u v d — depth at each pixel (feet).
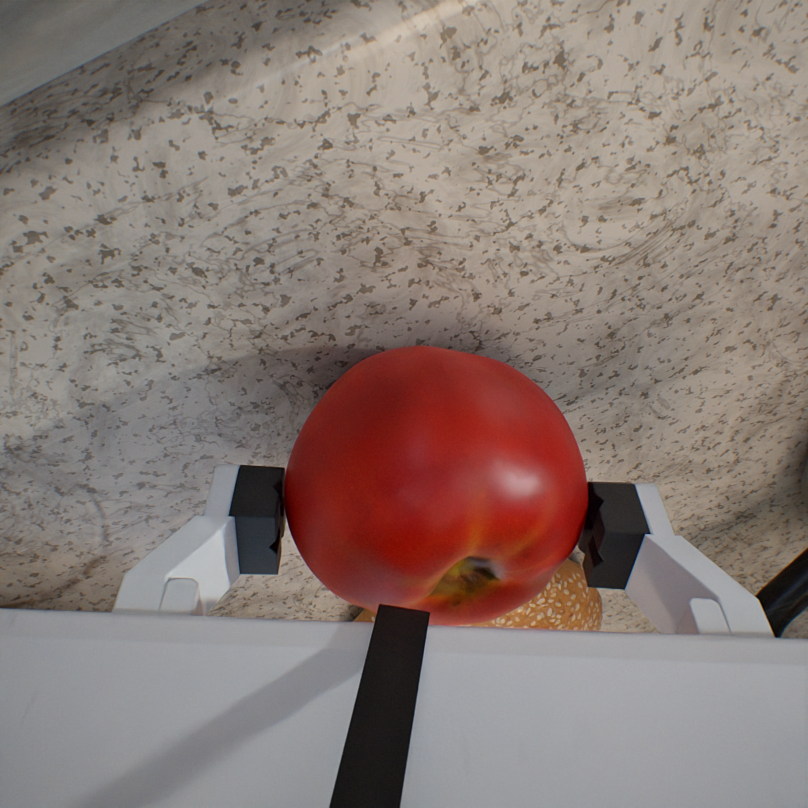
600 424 0.743
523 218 0.553
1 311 0.512
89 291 0.516
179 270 0.520
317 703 0.396
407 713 0.377
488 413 0.501
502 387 0.528
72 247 0.491
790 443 0.842
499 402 0.514
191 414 0.614
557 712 0.400
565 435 0.539
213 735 0.380
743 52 0.500
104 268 0.506
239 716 0.388
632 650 0.432
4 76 0.777
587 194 0.551
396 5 0.439
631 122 0.518
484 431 0.492
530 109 0.495
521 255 0.576
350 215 0.520
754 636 0.475
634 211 0.571
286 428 0.650
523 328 0.630
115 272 0.510
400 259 0.554
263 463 0.674
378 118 0.476
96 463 0.629
